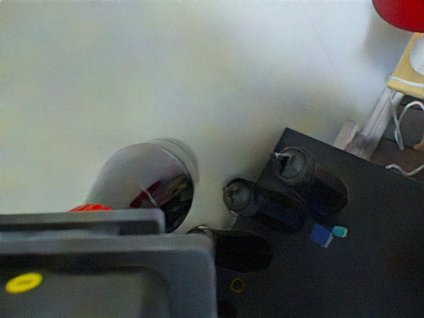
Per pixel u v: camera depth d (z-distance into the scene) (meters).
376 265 0.474
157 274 0.078
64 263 0.079
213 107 0.555
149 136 0.482
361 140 0.986
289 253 0.542
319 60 0.747
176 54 0.460
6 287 0.072
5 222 0.096
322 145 0.564
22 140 0.358
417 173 1.163
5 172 0.359
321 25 0.696
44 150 0.380
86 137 0.411
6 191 0.367
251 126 0.656
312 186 0.410
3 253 0.079
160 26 0.425
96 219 0.095
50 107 0.366
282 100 0.701
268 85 0.644
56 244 0.082
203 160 0.590
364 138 0.998
